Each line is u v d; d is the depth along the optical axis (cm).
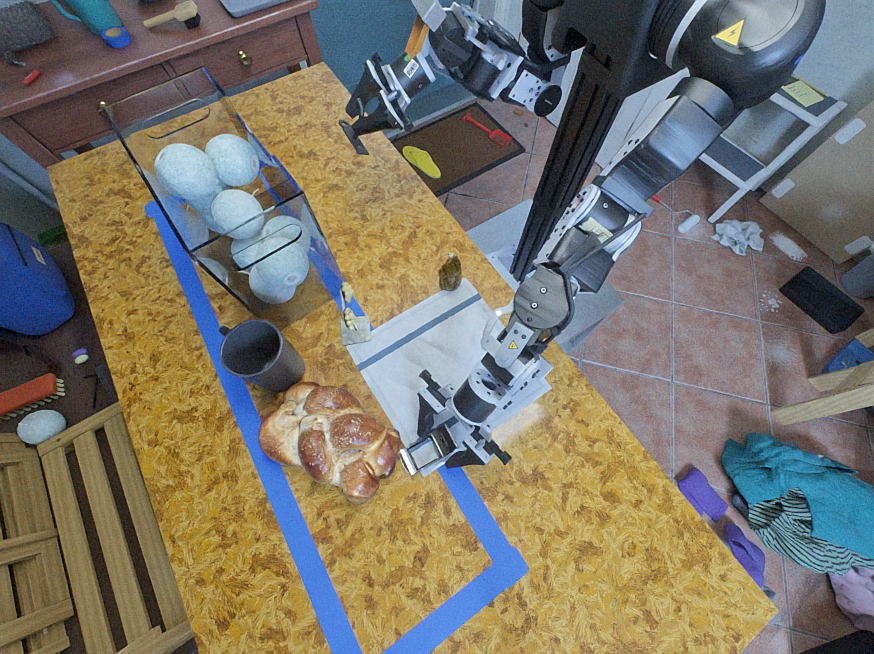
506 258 104.8
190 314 67.6
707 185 184.7
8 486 82.4
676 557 53.0
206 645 48.7
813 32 33.6
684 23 38.9
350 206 77.8
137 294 69.2
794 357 149.0
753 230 166.0
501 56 56.9
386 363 64.1
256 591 51.1
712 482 130.3
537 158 191.0
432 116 202.3
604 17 44.5
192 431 59.4
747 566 113.0
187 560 52.4
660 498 56.1
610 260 45.2
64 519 79.7
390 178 80.9
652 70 47.0
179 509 55.0
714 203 180.2
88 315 103.8
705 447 135.0
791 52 34.3
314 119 88.0
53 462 84.3
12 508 80.7
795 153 166.7
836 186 152.9
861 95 140.9
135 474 83.4
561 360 64.7
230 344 53.9
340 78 174.2
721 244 170.6
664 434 136.7
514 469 57.6
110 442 86.1
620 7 42.4
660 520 54.9
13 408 89.4
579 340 130.2
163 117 131.8
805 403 128.3
